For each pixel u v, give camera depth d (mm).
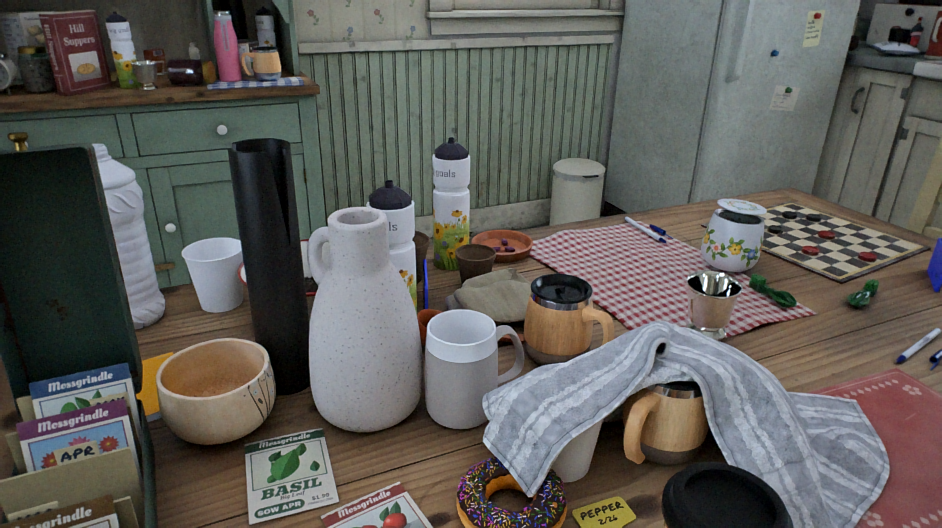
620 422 729
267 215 666
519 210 3195
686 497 424
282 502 608
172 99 1911
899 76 2612
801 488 574
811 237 1240
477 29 2734
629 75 3004
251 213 664
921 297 1026
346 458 667
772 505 413
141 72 1905
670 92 2769
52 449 551
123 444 575
